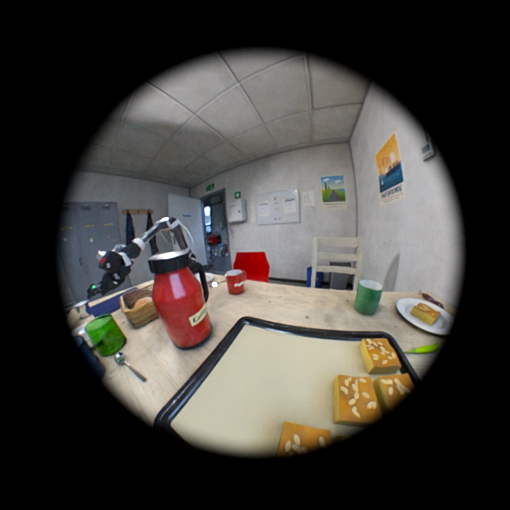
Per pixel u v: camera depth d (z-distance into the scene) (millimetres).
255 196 2108
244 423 85
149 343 206
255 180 2056
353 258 769
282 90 627
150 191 1937
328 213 1665
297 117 960
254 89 618
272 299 439
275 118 996
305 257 1971
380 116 463
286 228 2013
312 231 1834
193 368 171
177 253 236
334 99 635
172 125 846
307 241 1903
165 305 183
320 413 88
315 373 154
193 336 216
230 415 95
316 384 134
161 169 1654
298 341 237
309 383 138
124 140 735
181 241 637
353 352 174
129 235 1567
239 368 179
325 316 309
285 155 1718
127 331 221
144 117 600
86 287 805
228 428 77
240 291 490
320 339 230
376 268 968
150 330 250
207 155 1625
